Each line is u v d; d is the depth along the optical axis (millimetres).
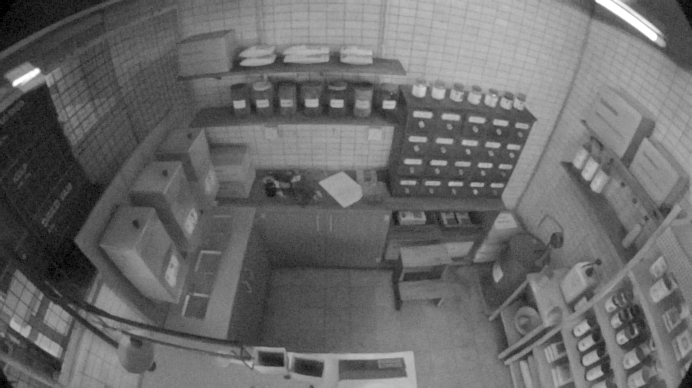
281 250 2252
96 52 1355
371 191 2011
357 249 2246
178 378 1011
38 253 724
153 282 978
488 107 1547
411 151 1719
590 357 1010
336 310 2203
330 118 1651
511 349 1707
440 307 2226
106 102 1645
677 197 749
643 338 817
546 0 1216
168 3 1249
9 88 1274
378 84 1700
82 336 671
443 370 1827
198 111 1794
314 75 1669
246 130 1923
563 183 1799
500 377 1734
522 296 2219
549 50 1453
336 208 1910
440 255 2086
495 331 2033
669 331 554
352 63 1449
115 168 1653
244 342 1540
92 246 775
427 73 1654
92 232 781
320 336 2035
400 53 1570
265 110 1632
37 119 665
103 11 1164
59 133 821
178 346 642
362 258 2333
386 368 1083
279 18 1410
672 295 684
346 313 2187
